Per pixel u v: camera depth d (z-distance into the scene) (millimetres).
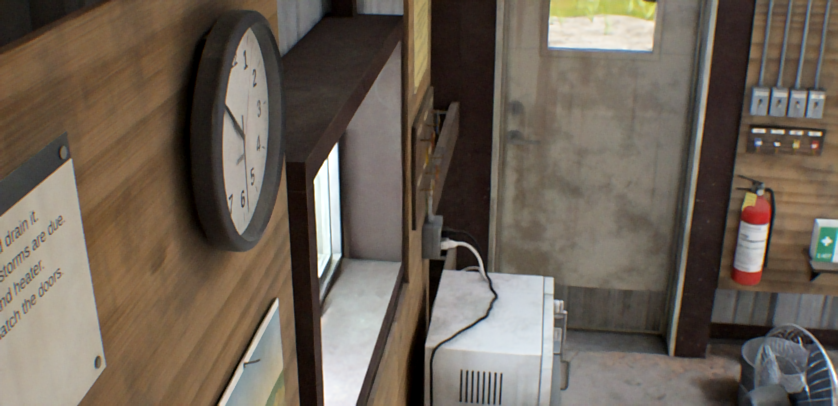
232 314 1078
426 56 2732
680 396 4196
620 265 4549
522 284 2938
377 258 2585
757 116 3962
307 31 2207
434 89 4150
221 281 1033
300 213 1471
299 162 1437
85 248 707
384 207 2522
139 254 810
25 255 621
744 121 3979
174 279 894
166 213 866
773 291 4266
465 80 4111
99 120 721
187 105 904
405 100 2430
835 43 3794
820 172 4015
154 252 843
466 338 2651
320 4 2326
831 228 3976
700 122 4029
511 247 4597
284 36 2012
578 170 4391
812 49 3818
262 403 1192
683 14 4041
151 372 849
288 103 1699
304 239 1488
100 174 728
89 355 722
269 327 1209
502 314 2771
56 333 668
